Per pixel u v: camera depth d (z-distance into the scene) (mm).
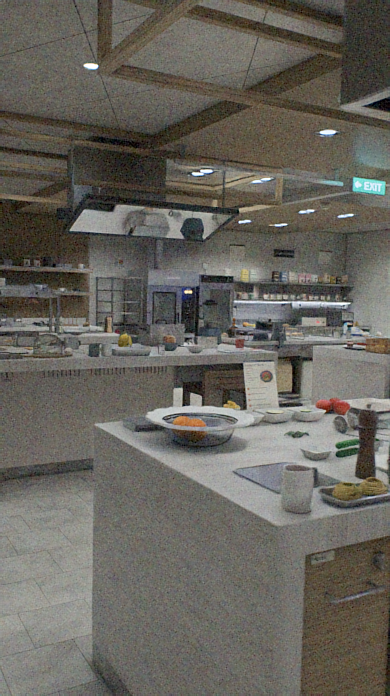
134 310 9187
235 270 10362
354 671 1502
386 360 5336
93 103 3916
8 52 3107
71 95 3766
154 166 4991
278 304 10847
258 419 2304
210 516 1556
